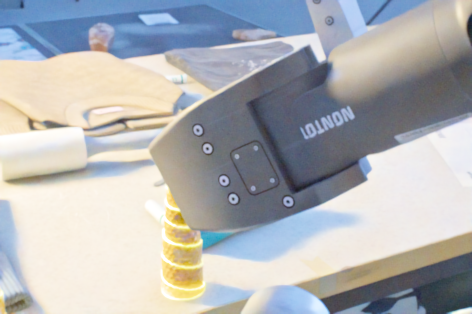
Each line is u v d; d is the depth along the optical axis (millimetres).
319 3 480
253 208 487
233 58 1464
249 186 484
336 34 483
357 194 965
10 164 976
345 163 462
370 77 435
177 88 1219
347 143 454
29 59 3432
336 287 808
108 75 1267
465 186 985
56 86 1238
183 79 1355
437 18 417
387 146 457
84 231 877
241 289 770
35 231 876
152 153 523
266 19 5137
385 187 983
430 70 417
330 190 465
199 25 4009
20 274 794
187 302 749
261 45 1539
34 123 1123
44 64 1289
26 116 1131
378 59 433
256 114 473
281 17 5189
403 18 437
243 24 4031
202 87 1346
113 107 1192
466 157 1068
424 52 418
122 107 1201
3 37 3775
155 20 4085
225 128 479
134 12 4272
